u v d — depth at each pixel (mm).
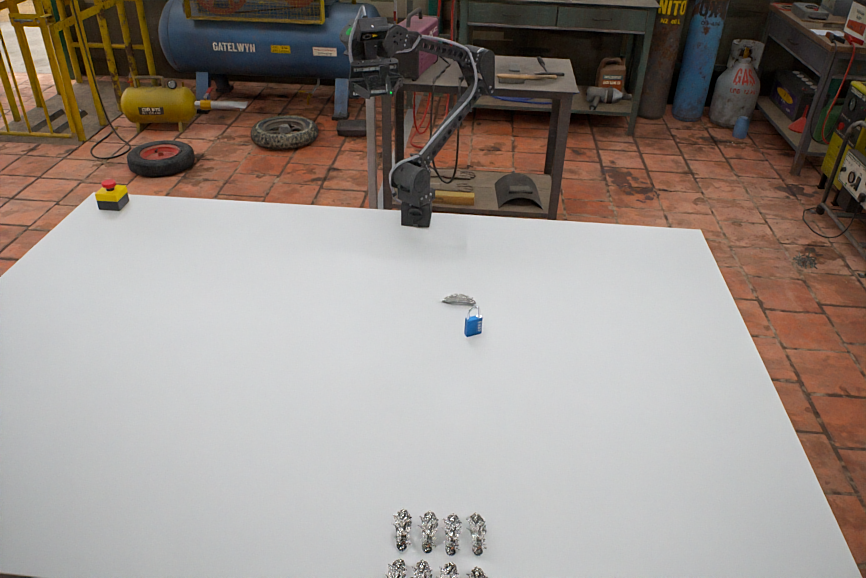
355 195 3877
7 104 4977
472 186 3645
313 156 4311
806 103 4492
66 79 4195
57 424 1349
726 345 1610
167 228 2001
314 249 1923
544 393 1460
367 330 1625
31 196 3783
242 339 1585
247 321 1642
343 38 1592
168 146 4192
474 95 2037
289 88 5388
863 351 2820
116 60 5484
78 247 1902
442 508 1209
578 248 1963
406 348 1573
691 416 1412
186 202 2138
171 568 1097
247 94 5248
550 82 3143
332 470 1273
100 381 1455
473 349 1576
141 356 1526
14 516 1168
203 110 4867
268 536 1152
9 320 1621
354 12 4566
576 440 1350
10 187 3868
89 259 1852
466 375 1502
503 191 3518
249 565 1106
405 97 5269
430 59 3224
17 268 1807
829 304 3101
